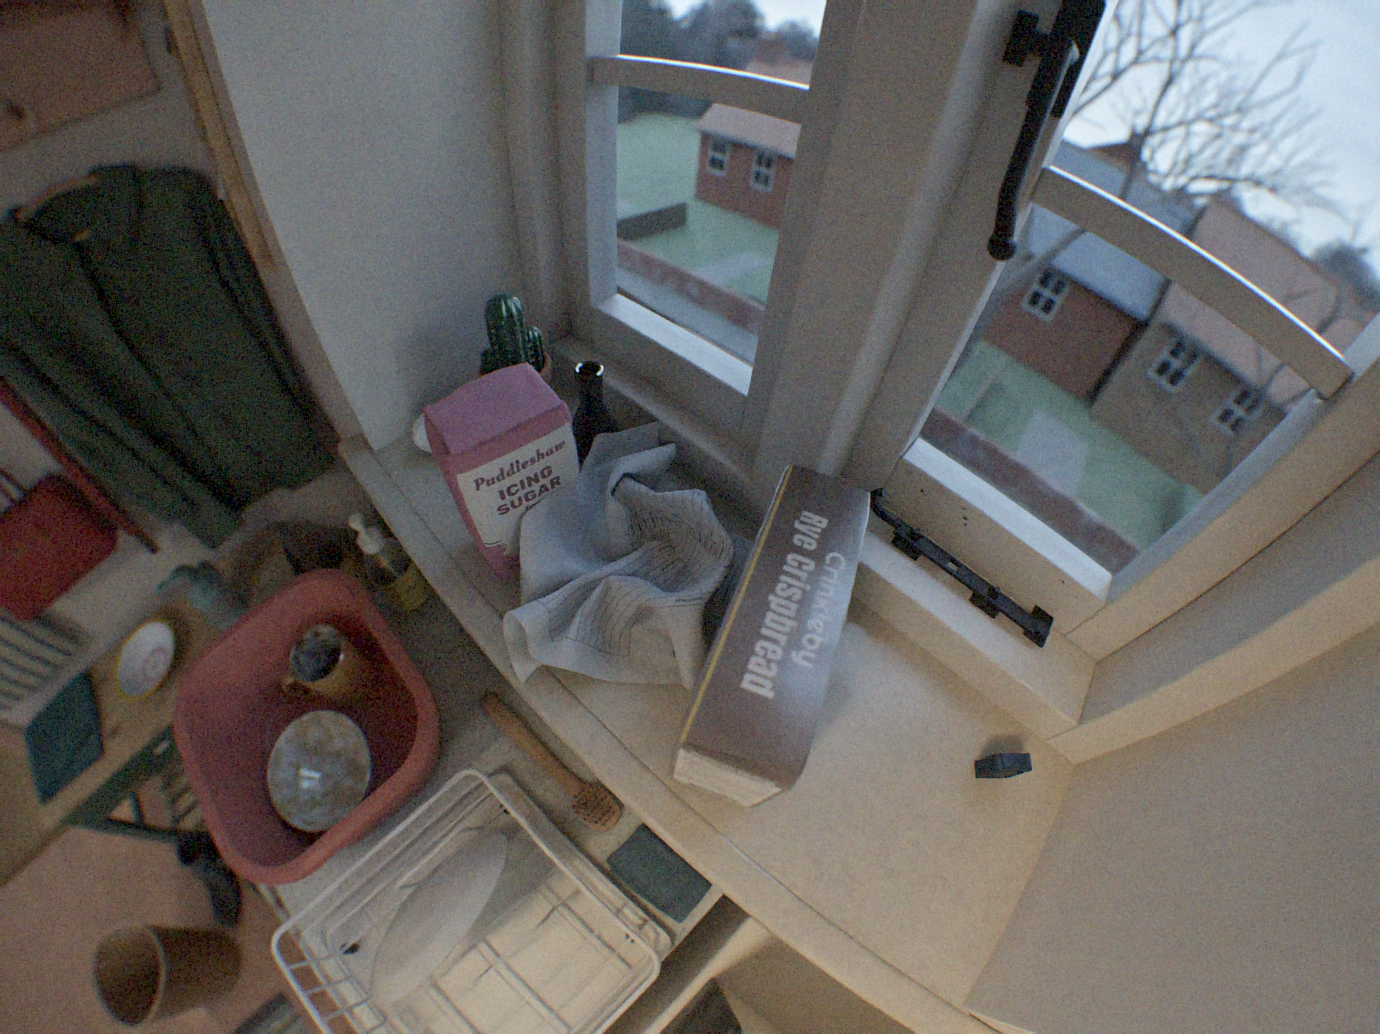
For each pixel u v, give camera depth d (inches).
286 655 20.62
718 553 14.47
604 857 19.92
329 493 47.17
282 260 11.66
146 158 17.28
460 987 15.10
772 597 10.46
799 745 8.62
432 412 11.41
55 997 18.14
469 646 25.19
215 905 30.73
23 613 19.28
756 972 16.04
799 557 11.15
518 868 18.28
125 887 28.58
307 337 16.82
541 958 16.61
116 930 20.39
